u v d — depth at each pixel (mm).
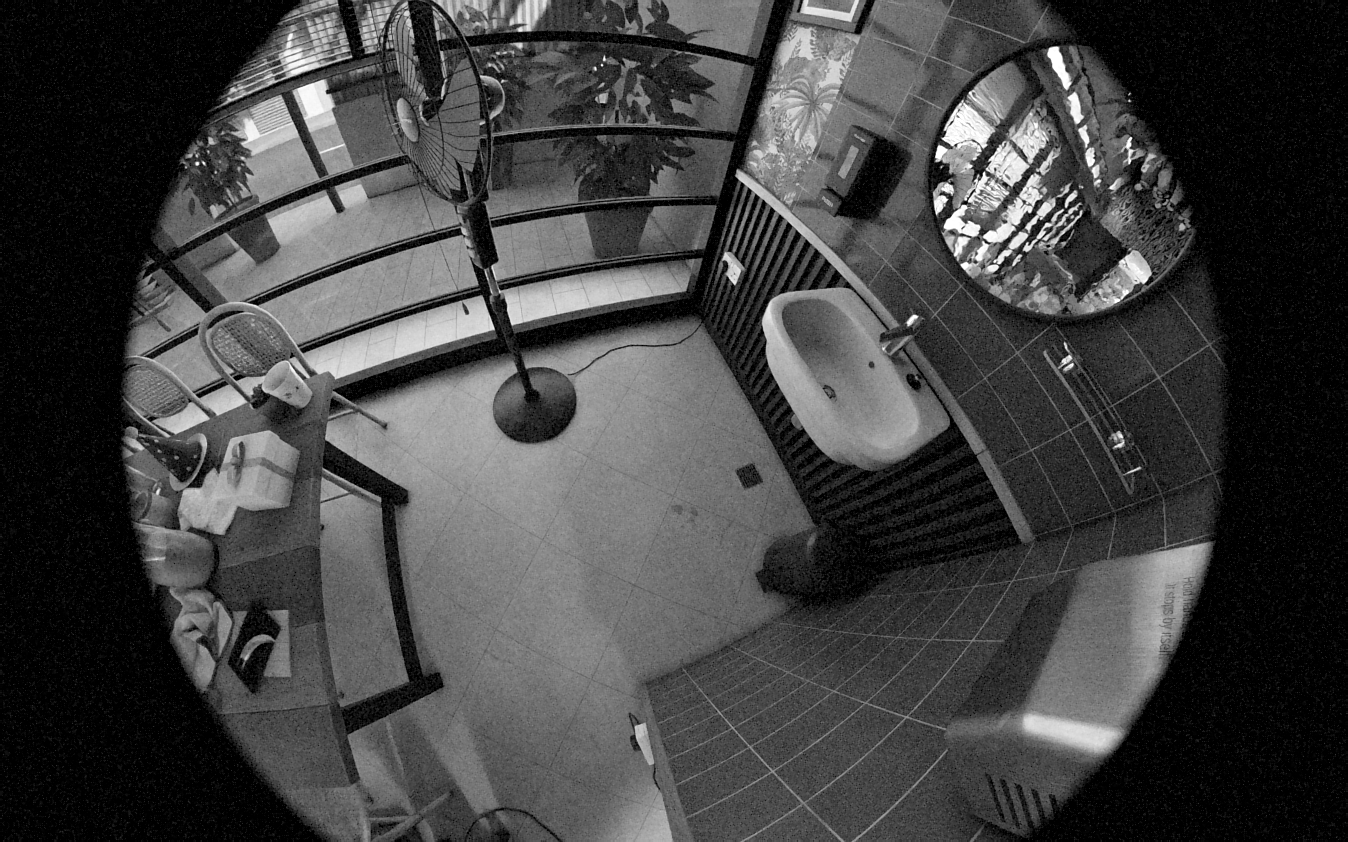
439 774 629
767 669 722
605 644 1018
